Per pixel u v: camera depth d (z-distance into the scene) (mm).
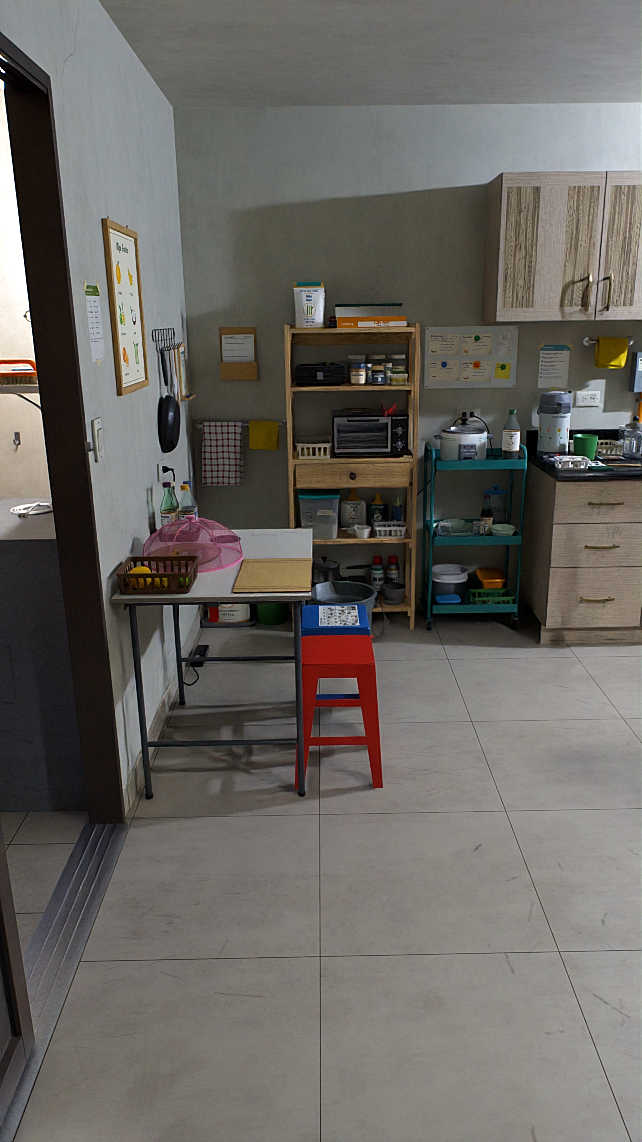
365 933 2078
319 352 3969
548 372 4011
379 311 3762
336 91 3416
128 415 2706
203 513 4201
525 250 3542
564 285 3587
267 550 2884
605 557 3701
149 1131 1578
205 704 3326
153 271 3156
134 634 2499
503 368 3977
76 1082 1682
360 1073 1693
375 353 3973
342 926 2103
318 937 2067
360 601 3617
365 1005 1861
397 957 1999
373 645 3901
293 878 2286
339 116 3663
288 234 3807
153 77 3184
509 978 1931
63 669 2466
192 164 3713
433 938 2058
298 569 2642
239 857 2378
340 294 3890
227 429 3991
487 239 3776
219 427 3990
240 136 3682
